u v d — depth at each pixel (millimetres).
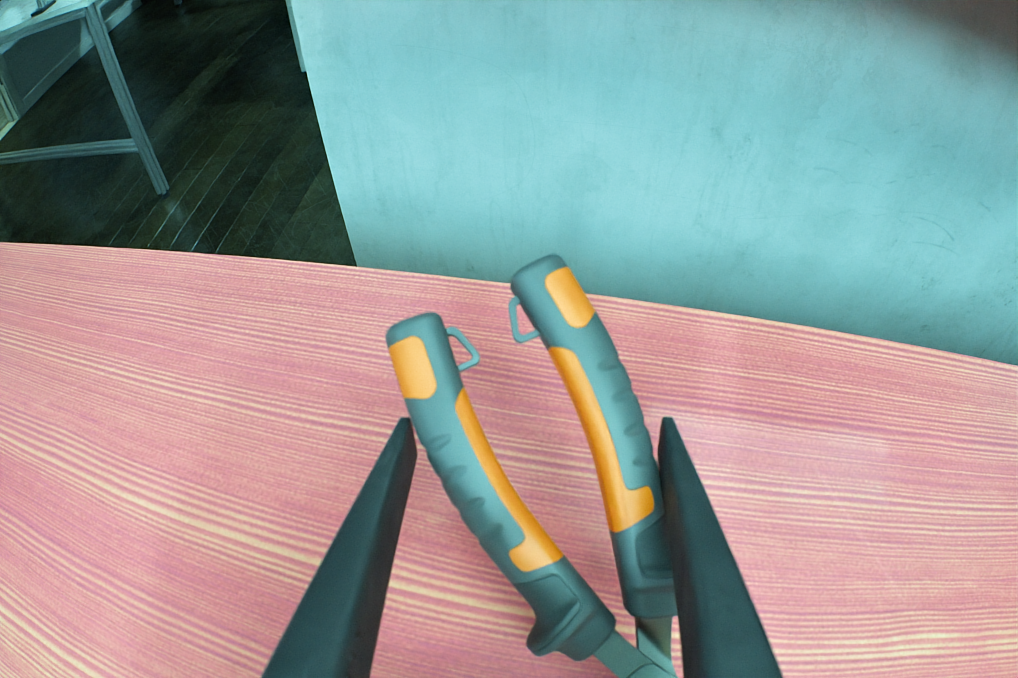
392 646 237
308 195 1603
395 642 238
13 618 227
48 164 1844
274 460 284
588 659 233
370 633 153
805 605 240
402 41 460
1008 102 354
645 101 467
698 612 140
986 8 301
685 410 296
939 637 223
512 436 291
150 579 248
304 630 138
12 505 264
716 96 447
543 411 298
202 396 304
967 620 225
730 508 268
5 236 1627
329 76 497
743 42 402
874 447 281
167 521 265
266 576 253
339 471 282
